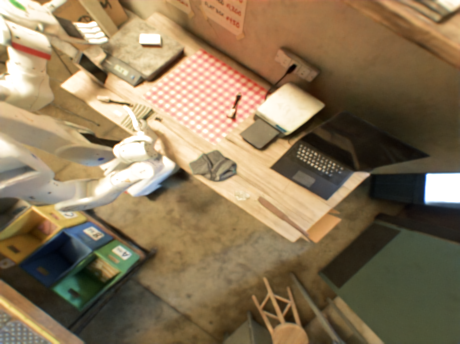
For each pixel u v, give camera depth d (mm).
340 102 579
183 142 683
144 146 447
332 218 1121
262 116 596
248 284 1481
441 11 196
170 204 1533
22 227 1234
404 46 350
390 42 358
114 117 691
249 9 477
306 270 1489
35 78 525
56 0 504
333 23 388
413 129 506
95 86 701
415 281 967
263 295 1474
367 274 1177
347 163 636
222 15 546
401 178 1284
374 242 1334
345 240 1507
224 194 667
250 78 703
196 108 692
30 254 1126
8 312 635
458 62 217
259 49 583
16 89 551
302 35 454
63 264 1283
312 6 383
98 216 1526
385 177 1413
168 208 1530
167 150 681
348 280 1234
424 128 483
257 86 699
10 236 1221
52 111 1599
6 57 1640
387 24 225
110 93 699
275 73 640
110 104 695
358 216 1523
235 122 688
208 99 695
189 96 696
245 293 1475
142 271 1490
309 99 542
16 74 501
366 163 586
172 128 687
